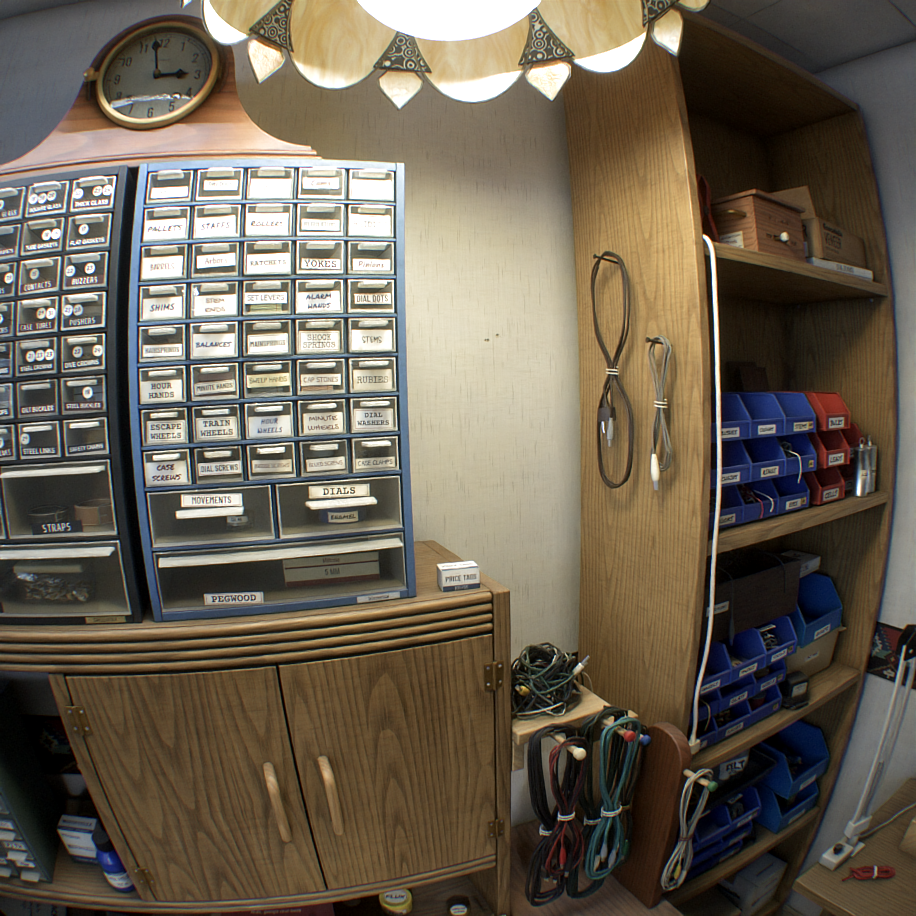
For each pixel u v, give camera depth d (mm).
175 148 575
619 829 715
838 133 1000
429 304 961
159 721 553
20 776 554
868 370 1038
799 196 911
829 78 1009
